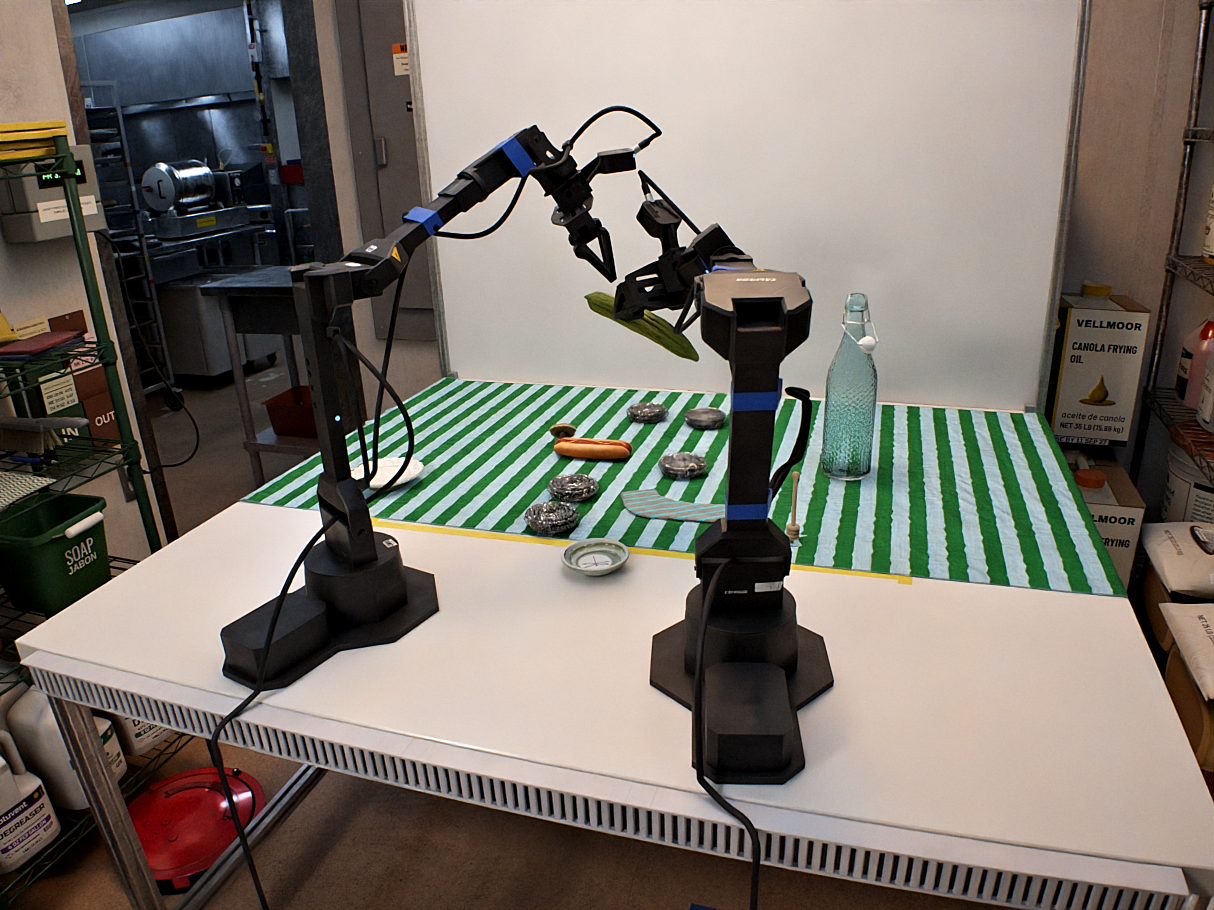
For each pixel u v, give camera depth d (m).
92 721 1.139
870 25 1.575
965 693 0.904
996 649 0.976
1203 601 1.766
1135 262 2.137
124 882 1.231
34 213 1.654
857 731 0.857
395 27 2.477
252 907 1.597
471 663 0.996
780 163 1.722
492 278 2.011
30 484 1.474
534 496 1.438
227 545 1.307
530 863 1.697
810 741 0.847
